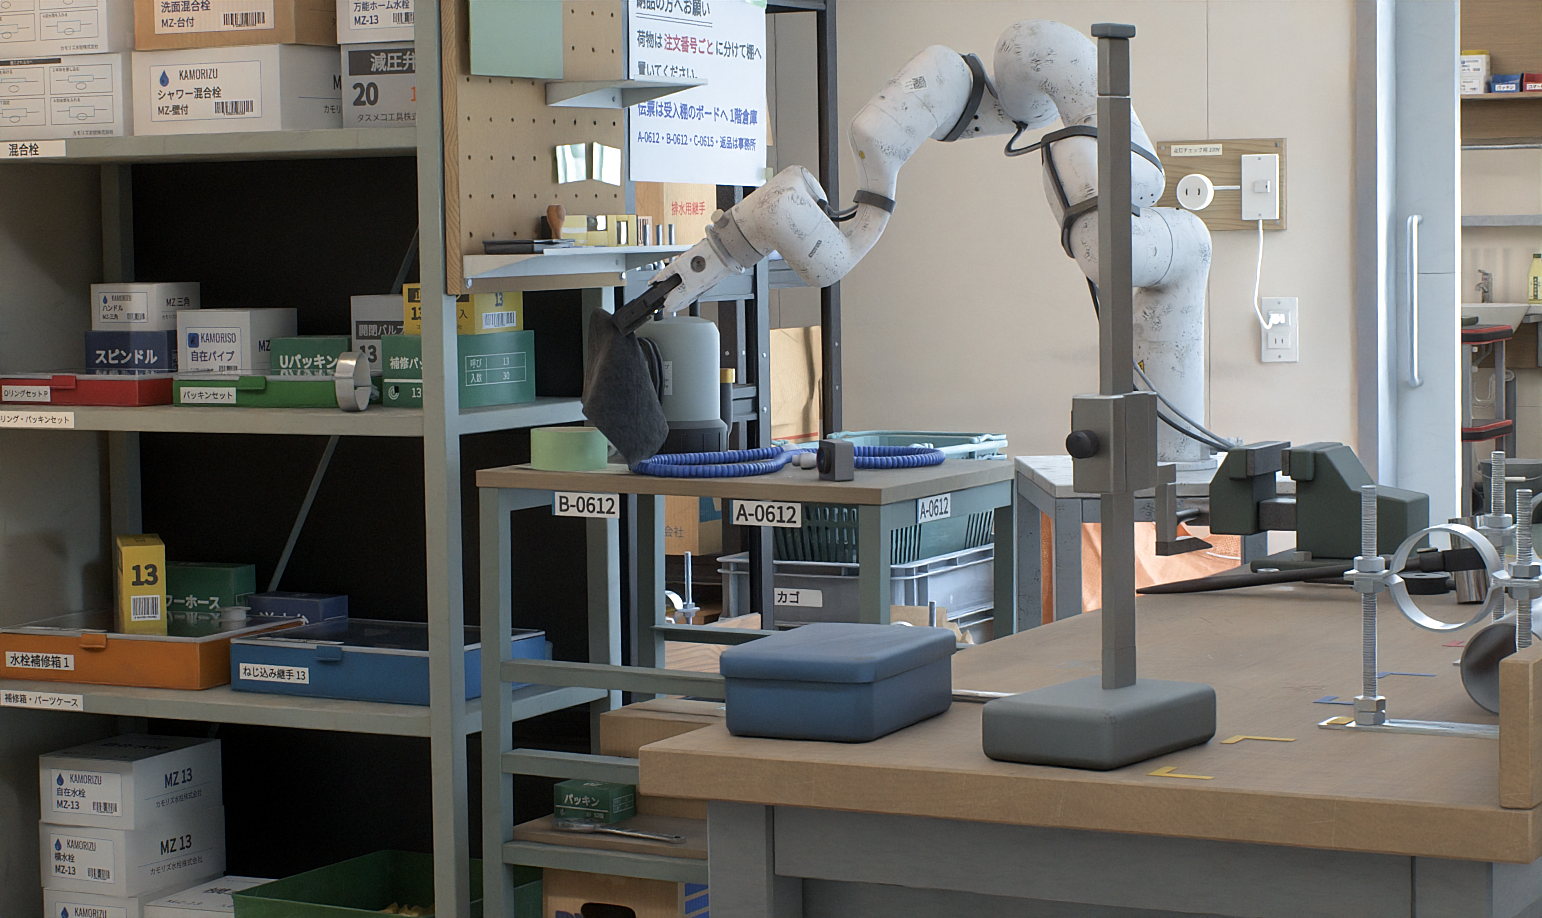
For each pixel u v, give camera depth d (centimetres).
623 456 412.0
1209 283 610.9
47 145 455.2
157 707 453.1
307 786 501.8
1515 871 183.7
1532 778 173.3
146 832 477.9
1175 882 186.8
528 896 459.7
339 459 494.6
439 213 424.8
